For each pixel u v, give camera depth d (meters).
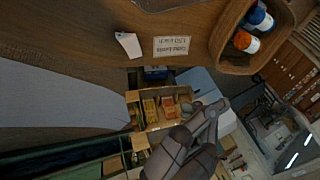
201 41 0.412
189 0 0.249
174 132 0.101
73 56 0.224
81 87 0.719
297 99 1.772
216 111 0.133
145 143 0.349
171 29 0.299
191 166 0.098
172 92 0.601
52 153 0.999
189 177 0.093
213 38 0.390
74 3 0.187
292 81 1.569
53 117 0.819
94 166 1.015
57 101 0.746
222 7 0.325
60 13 0.191
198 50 0.441
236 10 0.291
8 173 0.993
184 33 0.342
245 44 0.371
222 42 0.352
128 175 1.051
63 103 0.764
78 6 0.189
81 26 0.201
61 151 1.015
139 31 0.239
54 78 0.655
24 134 0.871
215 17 0.351
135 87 0.705
